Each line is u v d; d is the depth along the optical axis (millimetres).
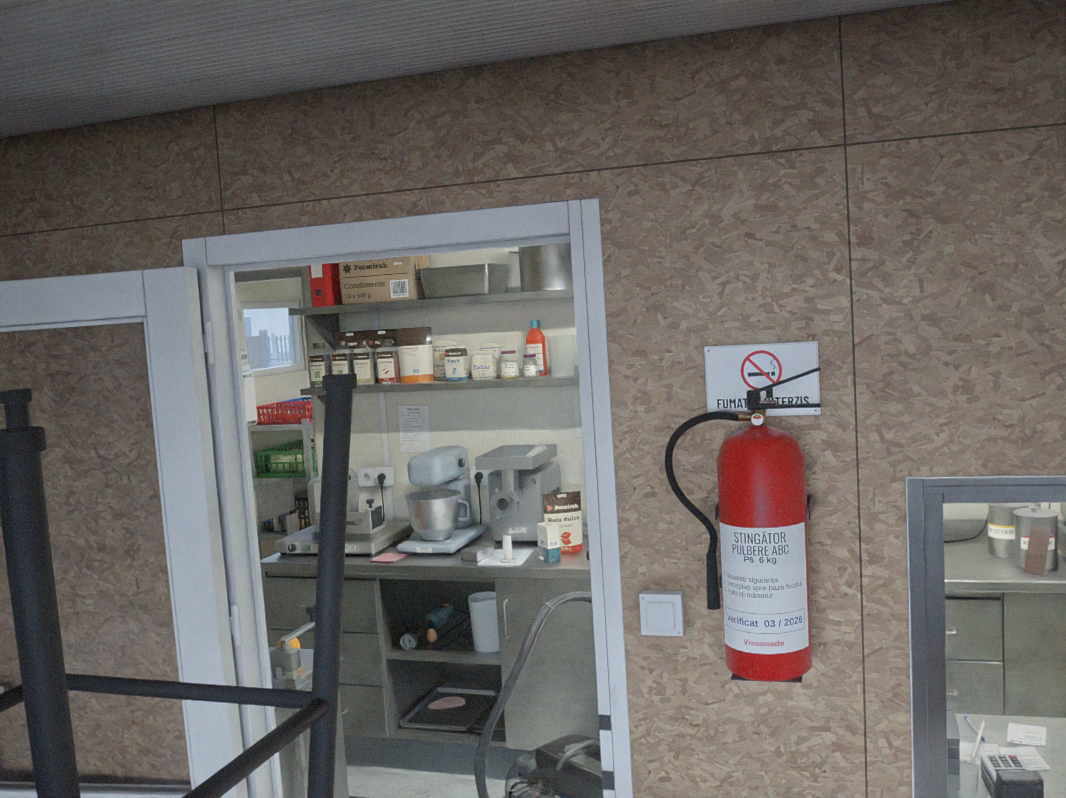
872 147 1723
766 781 1895
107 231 2214
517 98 1902
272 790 2308
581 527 3981
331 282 4348
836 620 1825
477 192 1946
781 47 1750
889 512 1777
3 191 2290
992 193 1673
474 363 4219
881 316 1747
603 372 1908
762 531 1684
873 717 1822
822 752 1857
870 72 1711
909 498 1791
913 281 1726
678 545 1899
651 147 1837
